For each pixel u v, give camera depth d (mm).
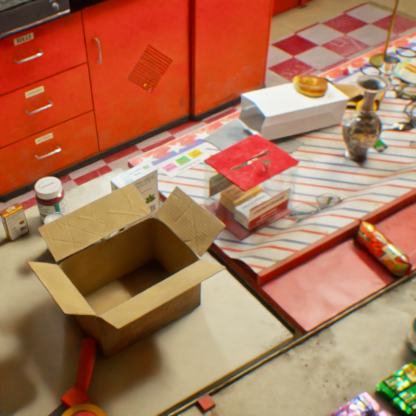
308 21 3811
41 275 1232
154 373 1258
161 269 1457
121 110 2963
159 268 1460
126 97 2930
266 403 1153
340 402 1134
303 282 1373
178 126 3194
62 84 2713
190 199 1327
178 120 3174
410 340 1178
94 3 2507
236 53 3056
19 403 1252
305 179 1620
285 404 1146
